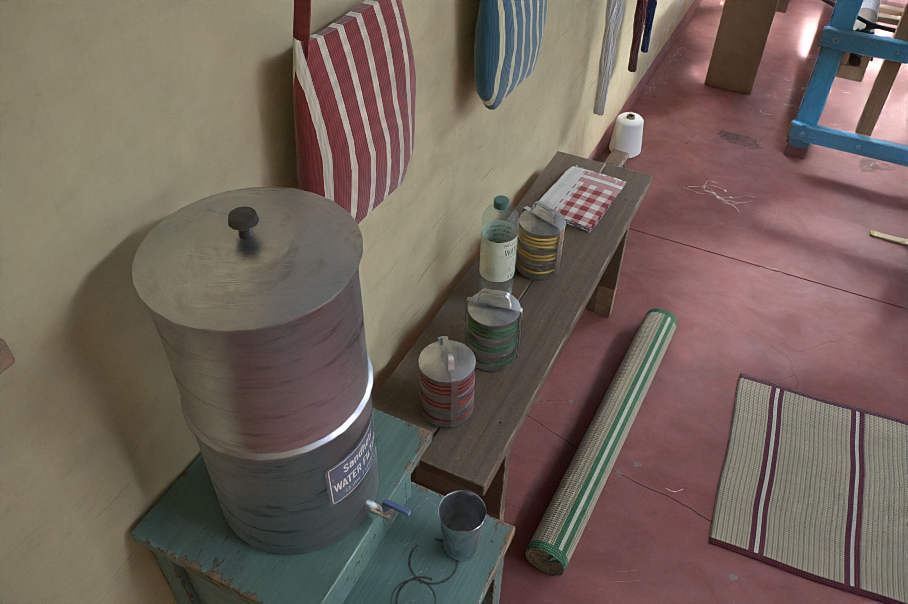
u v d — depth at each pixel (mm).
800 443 2062
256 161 1047
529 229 1791
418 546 1194
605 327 2387
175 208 929
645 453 2035
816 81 2917
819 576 1776
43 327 801
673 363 2278
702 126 3319
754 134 3275
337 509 972
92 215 814
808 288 2537
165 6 816
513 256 1718
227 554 1008
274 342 740
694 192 2944
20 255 747
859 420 2121
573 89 2431
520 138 2089
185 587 1109
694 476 1982
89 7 730
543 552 1723
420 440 1149
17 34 672
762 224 2797
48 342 813
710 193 2940
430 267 1774
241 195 859
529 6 1555
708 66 3550
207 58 898
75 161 772
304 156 1034
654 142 3214
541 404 2155
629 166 3074
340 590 1095
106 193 822
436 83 1493
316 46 975
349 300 795
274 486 895
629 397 2059
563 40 2168
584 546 1831
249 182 1047
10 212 722
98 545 993
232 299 727
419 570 1165
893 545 1838
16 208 727
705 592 1748
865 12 3047
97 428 924
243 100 982
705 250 2682
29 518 867
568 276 1894
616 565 1796
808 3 4384
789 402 2167
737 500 1926
